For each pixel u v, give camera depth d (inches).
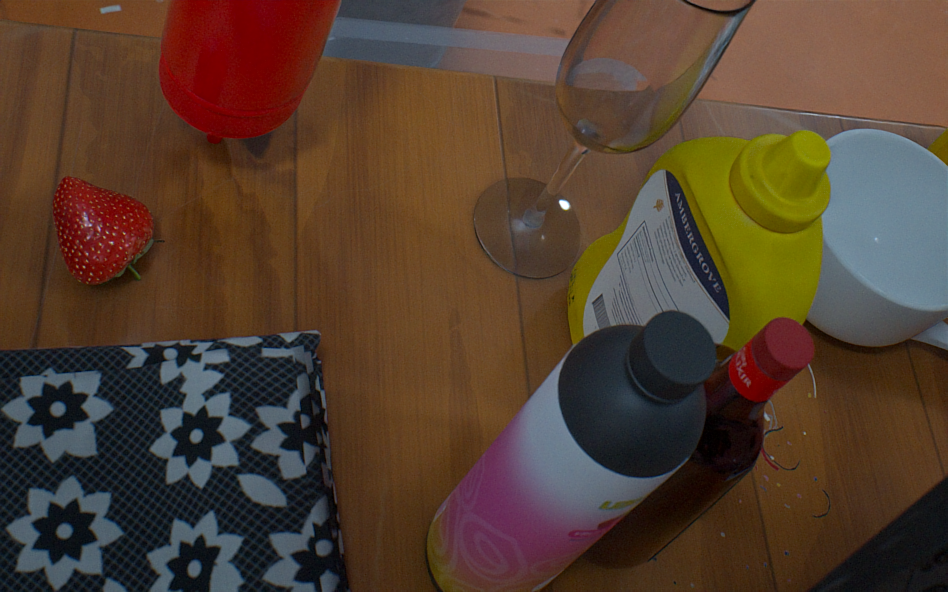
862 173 29.39
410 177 27.18
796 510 25.53
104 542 19.48
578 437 17.55
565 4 73.49
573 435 17.61
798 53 77.39
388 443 23.63
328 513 20.50
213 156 25.94
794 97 75.09
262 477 20.32
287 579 19.57
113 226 22.93
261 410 20.98
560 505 18.59
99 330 23.11
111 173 24.99
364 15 60.01
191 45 22.33
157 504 19.96
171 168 25.48
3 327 22.59
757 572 24.49
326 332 24.51
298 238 25.48
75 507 19.64
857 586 14.01
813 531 25.38
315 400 21.75
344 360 24.29
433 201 27.01
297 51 22.38
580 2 73.97
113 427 20.51
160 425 20.65
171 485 20.12
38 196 24.23
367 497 22.92
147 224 23.40
